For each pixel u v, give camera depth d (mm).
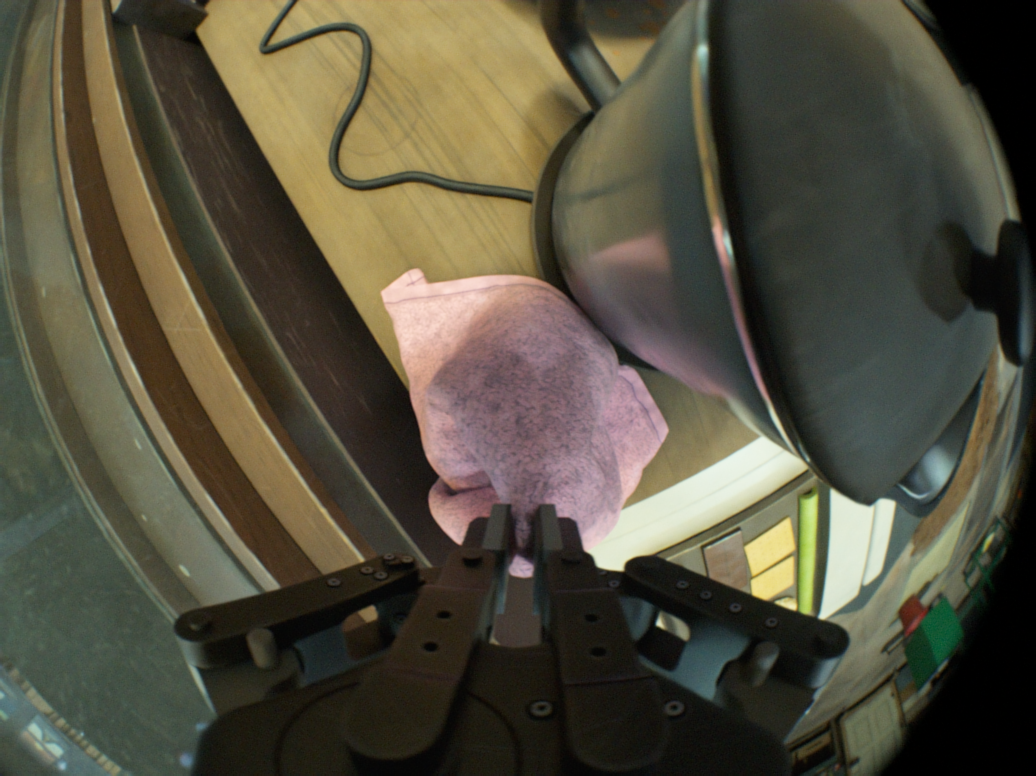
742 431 229
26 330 229
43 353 243
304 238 308
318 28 226
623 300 104
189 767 258
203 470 169
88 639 280
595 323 192
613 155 79
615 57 187
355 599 70
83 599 311
